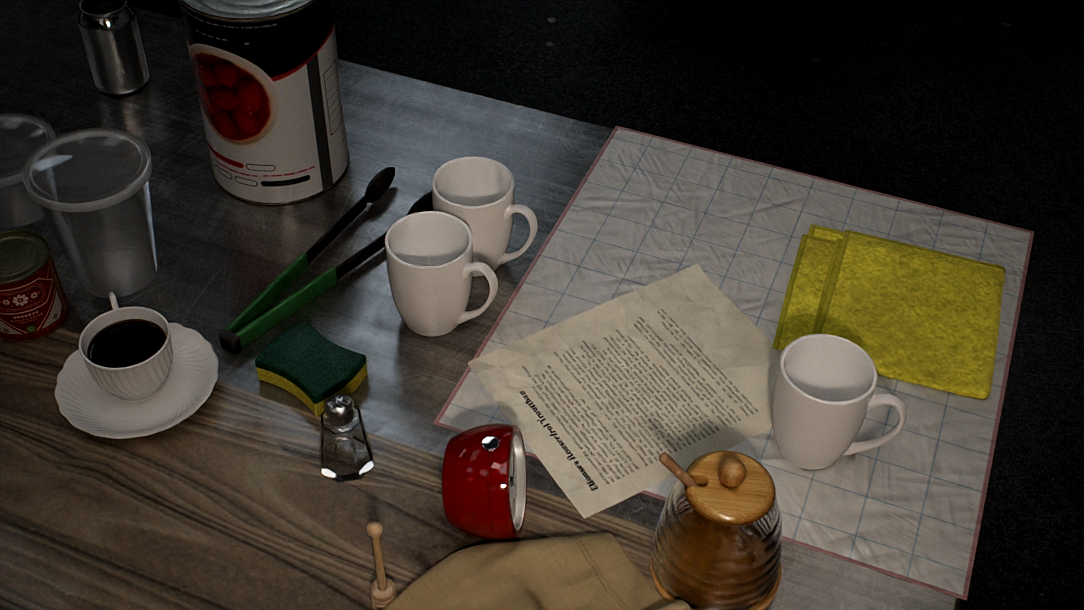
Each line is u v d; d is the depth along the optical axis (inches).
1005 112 119.72
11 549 41.79
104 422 45.48
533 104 119.03
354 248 53.02
